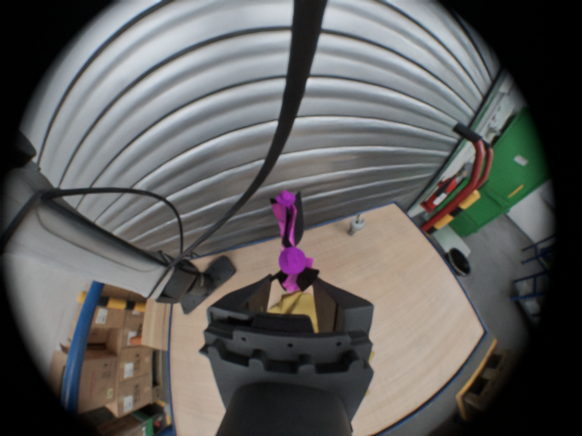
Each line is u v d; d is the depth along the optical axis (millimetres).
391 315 149
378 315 159
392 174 333
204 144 178
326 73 107
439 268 158
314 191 344
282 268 89
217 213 330
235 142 191
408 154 258
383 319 151
